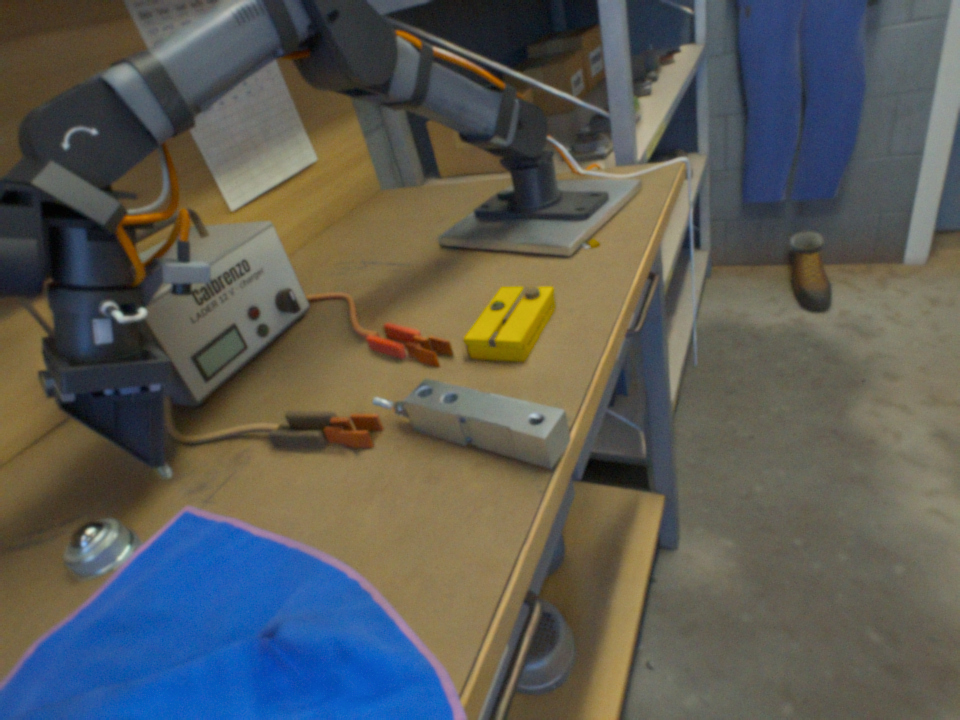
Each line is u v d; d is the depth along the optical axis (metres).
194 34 0.435
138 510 0.492
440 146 1.224
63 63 0.638
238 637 0.360
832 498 1.360
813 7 1.688
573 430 0.454
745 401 1.689
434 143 1.226
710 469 1.514
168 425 0.578
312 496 0.455
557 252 0.703
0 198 0.411
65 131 0.395
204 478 0.507
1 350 0.599
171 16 0.746
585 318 0.578
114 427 0.465
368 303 0.727
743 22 1.783
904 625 1.099
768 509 1.375
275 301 0.682
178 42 0.430
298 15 0.482
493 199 0.863
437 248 0.826
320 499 0.450
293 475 0.482
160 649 0.367
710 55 1.943
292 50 0.495
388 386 0.560
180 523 0.463
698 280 2.078
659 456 1.194
